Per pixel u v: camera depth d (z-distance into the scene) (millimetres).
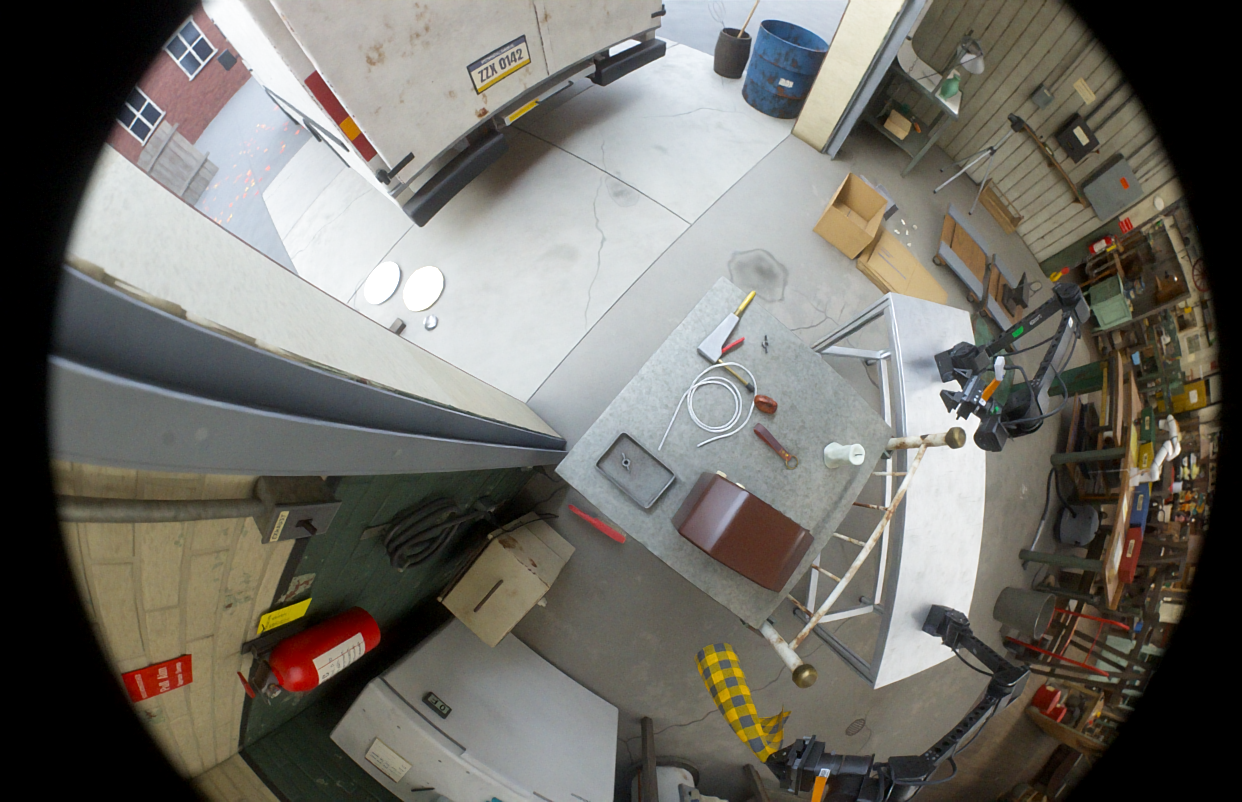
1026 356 1671
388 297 1698
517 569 982
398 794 519
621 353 1642
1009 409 438
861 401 800
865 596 1450
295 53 366
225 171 2167
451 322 1669
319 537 382
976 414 536
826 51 1297
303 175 1934
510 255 1726
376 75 665
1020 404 412
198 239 136
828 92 1426
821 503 762
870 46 965
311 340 273
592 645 1429
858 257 1743
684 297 1686
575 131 1878
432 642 979
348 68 556
